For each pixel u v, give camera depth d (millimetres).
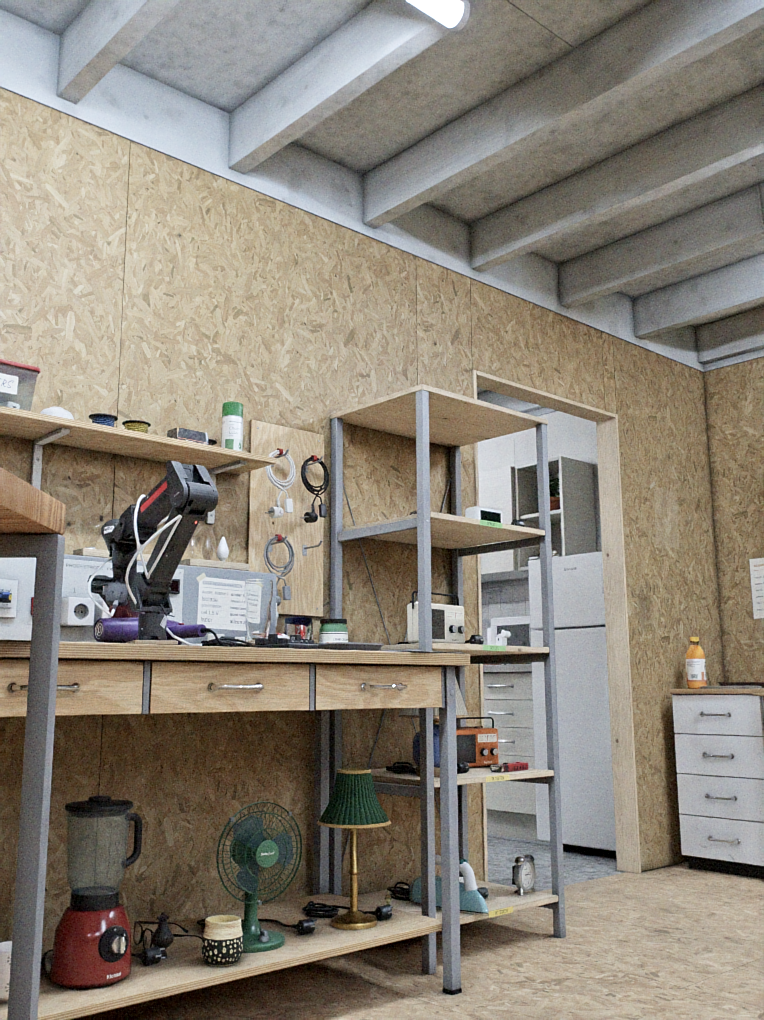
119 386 2830
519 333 4150
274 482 3070
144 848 2680
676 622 4658
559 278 4391
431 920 2616
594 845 4577
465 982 2635
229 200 3199
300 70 2949
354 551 3348
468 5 2417
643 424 4710
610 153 3494
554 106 2951
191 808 2793
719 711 4225
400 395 3088
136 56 2950
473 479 3818
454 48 2918
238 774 2914
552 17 2786
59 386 2704
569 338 4394
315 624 3189
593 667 4702
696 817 4245
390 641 3401
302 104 2918
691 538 4860
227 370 3096
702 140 3233
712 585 4933
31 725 994
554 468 5684
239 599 2760
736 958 2861
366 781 2610
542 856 4598
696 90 3129
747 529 4888
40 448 2629
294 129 2986
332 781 3110
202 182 3135
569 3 2729
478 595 3734
